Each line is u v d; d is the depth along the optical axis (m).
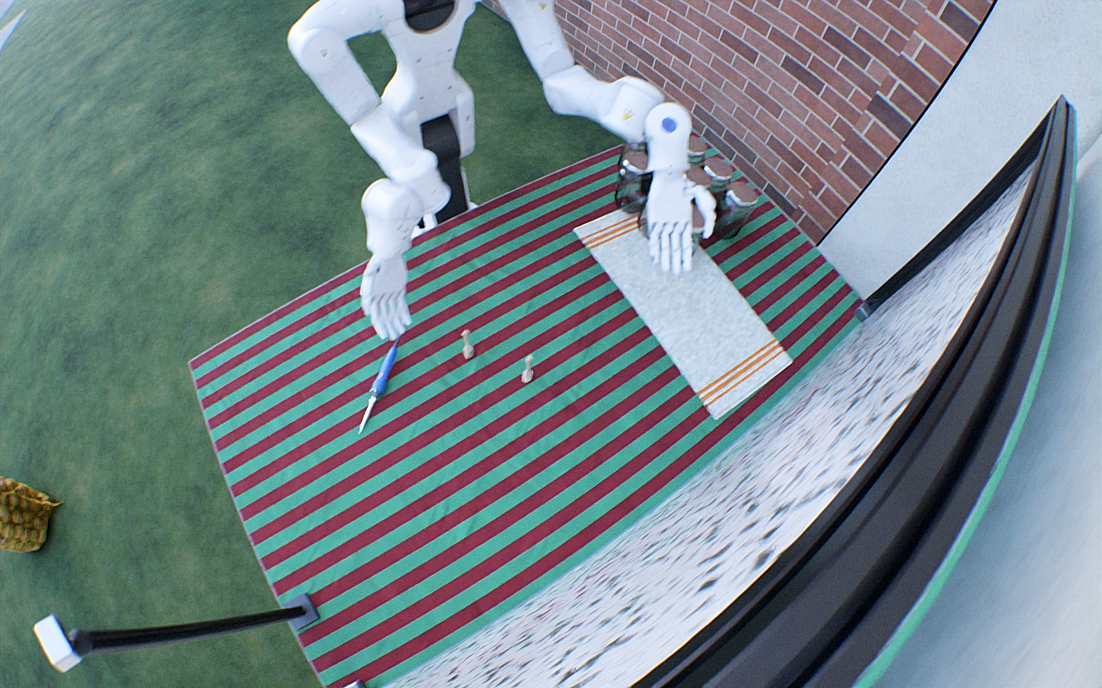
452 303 1.122
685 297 1.154
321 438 0.966
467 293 1.135
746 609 0.137
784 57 1.607
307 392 1.009
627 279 1.169
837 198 1.331
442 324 1.096
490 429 0.994
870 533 0.124
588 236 1.222
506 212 1.250
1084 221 0.386
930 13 0.736
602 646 0.319
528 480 0.951
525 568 0.874
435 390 1.026
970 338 0.175
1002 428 0.140
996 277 0.210
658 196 0.798
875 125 1.077
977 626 0.168
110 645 0.302
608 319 1.121
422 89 0.965
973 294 0.366
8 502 1.253
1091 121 0.466
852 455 0.310
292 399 1.000
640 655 0.255
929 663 0.180
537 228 1.230
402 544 0.882
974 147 0.835
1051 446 0.221
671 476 0.963
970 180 0.892
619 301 1.144
